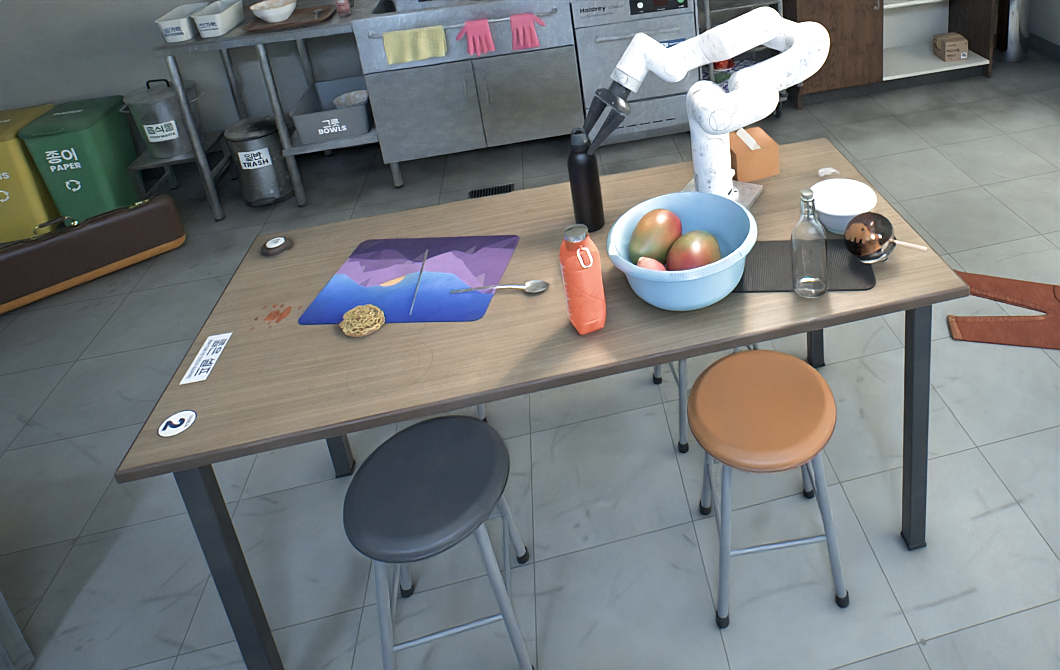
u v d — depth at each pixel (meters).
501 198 2.007
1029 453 1.988
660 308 1.523
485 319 1.535
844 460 2.014
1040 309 2.503
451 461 1.550
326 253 1.819
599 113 1.811
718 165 1.816
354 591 1.780
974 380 2.240
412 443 1.602
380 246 1.827
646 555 1.806
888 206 1.815
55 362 2.660
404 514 1.440
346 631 1.694
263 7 3.535
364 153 4.121
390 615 1.466
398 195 3.631
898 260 1.610
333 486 2.067
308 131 3.513
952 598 1.655
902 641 1.581
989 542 1.768
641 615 1.675
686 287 1.439
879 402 2.191
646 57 1.762
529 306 1.563
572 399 2.298
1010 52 4.592
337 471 2.086
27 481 2.169
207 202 3.723
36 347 2.749
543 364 1.398
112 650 1.696
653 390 2.306
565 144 4.022
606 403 2.272
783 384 1.675
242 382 1.417
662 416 2.207
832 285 1.542
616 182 2.039
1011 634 1.577
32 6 3.670
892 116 4.023
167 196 3.272
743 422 1.584
